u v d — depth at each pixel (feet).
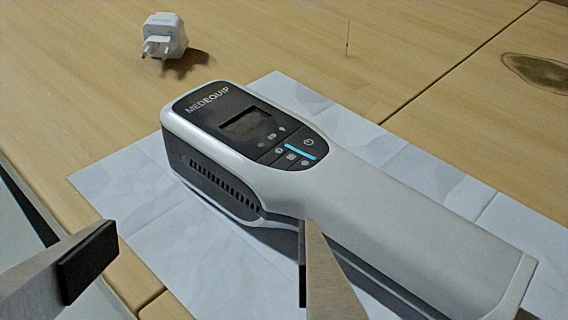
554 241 0.852
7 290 0.306
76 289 0.376
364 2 1.725
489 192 0.947
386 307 0.729
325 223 0.673
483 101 1.224
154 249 0.795
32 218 3.332
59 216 0.848
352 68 1.329
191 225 0.840
